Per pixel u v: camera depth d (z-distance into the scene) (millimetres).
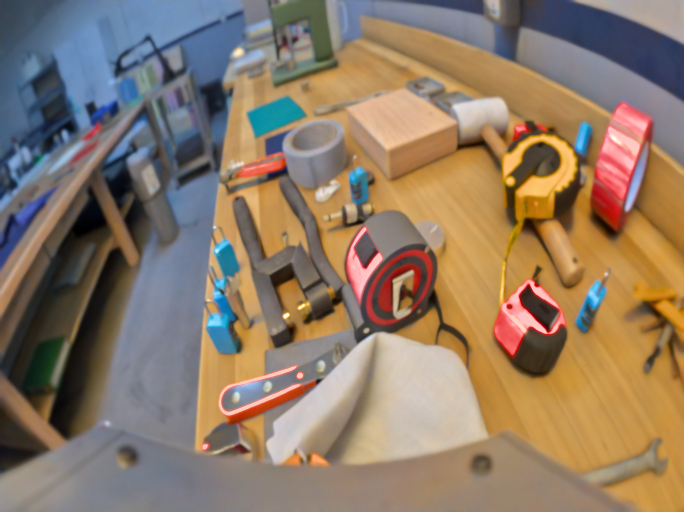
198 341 1470
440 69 738
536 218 278
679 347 107
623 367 142
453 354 204
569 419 146
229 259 368
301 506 51
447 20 675
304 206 414
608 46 252
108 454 55
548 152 275
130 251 2053
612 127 206
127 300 1829
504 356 210
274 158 519
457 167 421
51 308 1494
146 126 4096
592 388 150
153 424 1146
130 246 2061
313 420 135
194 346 1450
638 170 214
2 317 768
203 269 1887
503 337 203
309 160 461
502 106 413
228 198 525
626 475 86
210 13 4070
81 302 1473
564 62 352
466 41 624
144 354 1464
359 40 1244
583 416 141
